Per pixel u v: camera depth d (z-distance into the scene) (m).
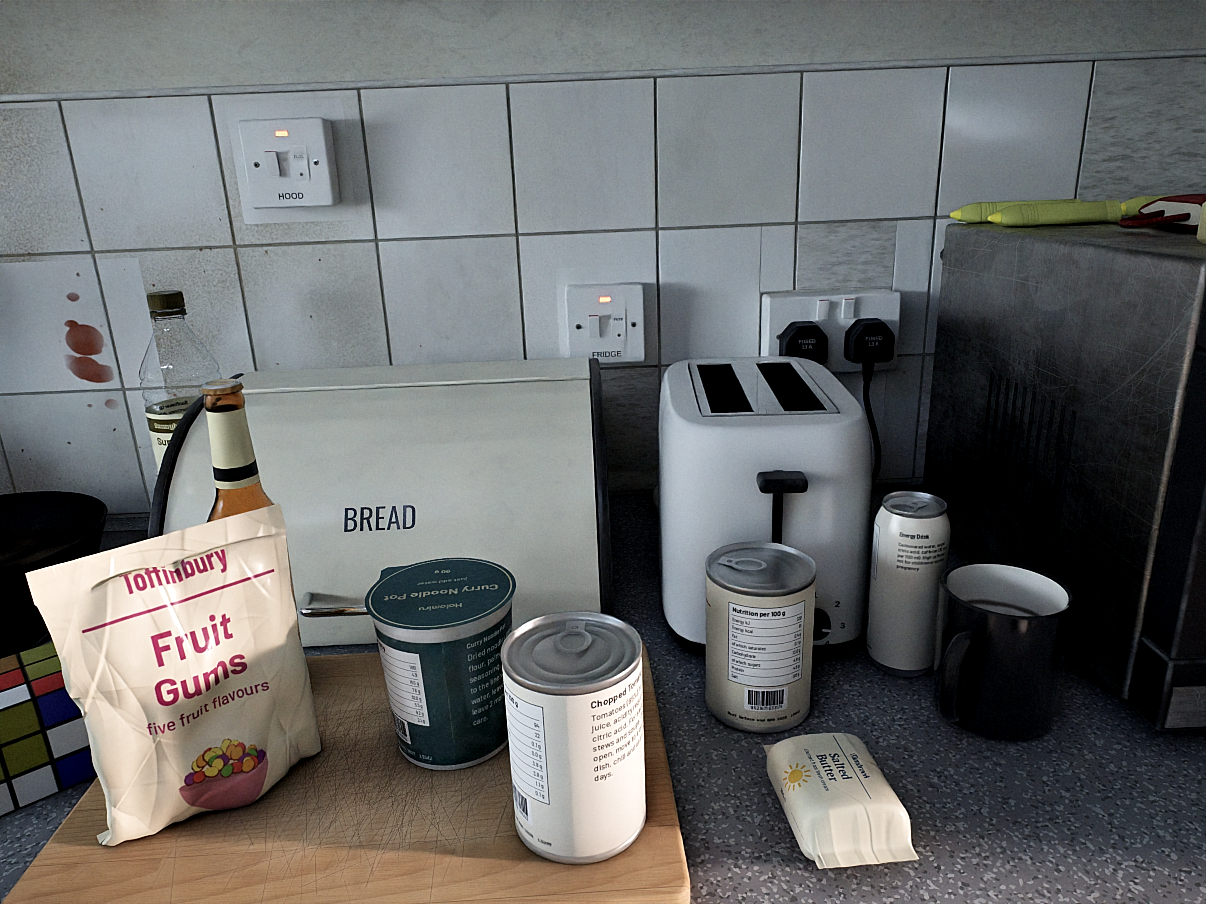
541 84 0.862
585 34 0.853
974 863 0.462
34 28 0.837
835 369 0.930
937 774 0.529
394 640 0.488
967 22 0.859
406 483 0.702
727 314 0.943
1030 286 0.661
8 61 0.846
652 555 0.844
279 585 0.488
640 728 0.446
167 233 0.898
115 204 0.887
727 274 0.929
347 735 0.554
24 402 0.952
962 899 0.440
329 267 0.914
